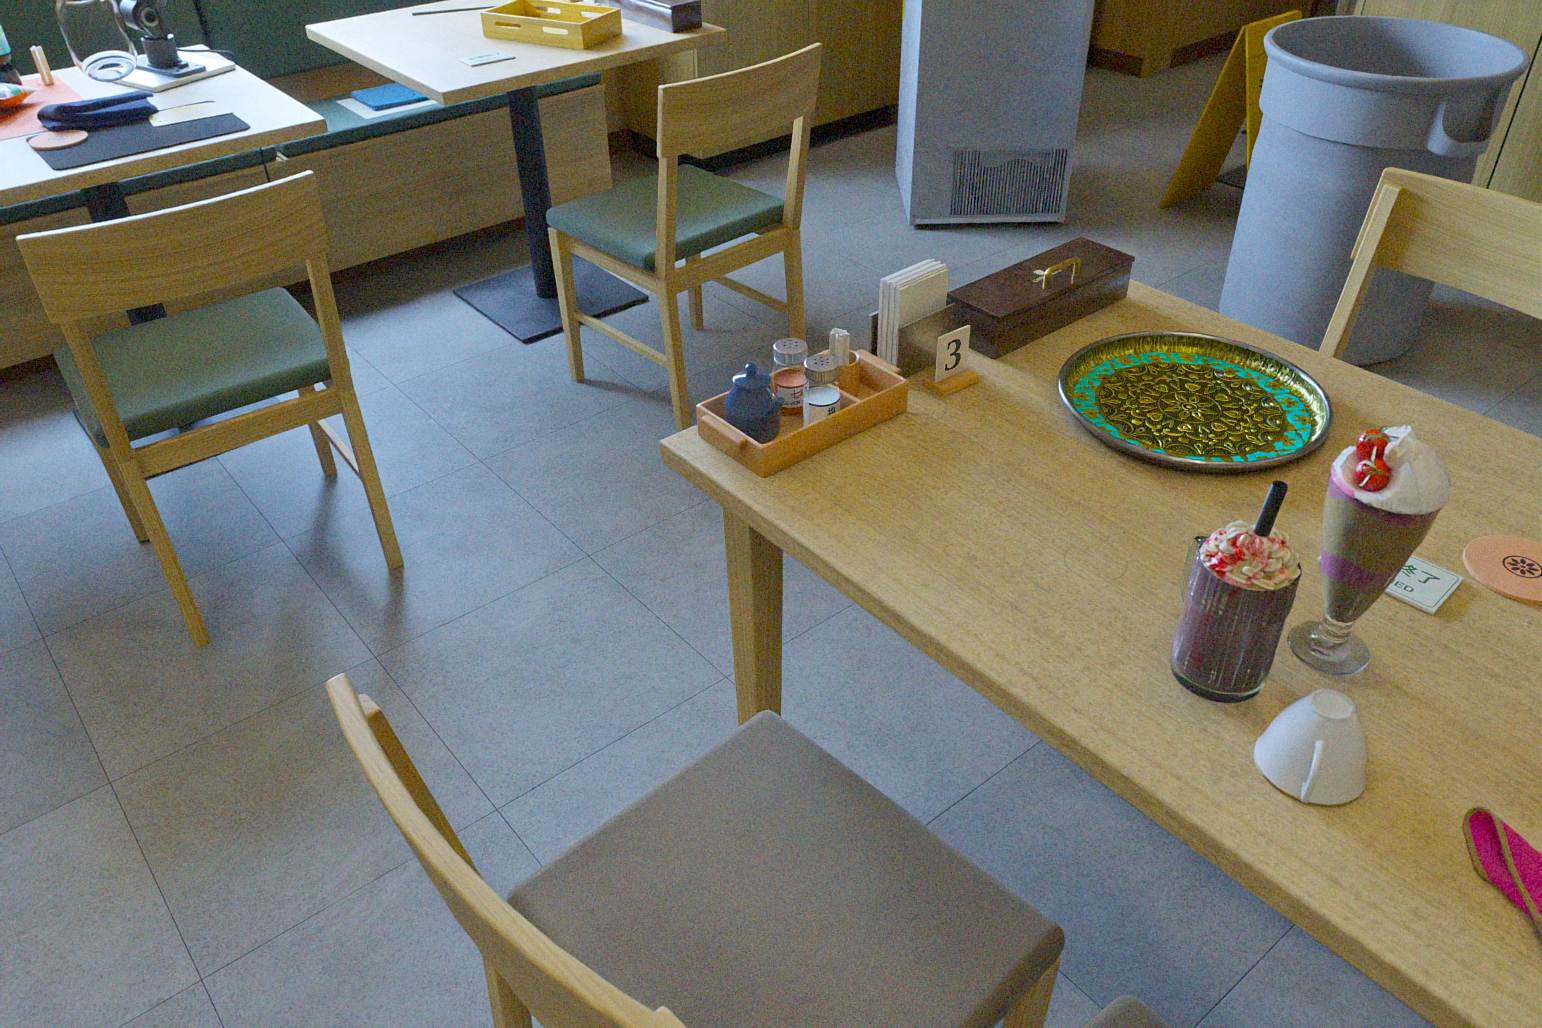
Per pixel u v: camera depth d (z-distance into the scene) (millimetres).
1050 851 1722
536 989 754
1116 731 949
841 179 3968
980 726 1926
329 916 1654
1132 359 1446
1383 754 924
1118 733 947
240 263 1800
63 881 1710
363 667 2066
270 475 2565
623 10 2880
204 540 2377
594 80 3511
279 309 2238
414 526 2403
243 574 2285
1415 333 2891
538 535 2371
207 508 2468
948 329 1431
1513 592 1071
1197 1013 1513
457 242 3543
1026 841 1738
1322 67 2505
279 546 2356
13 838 1775
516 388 2856
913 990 1070
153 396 1976
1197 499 1207
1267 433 1304
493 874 1707
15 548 2366
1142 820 1765
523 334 3056
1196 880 1677
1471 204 1680
